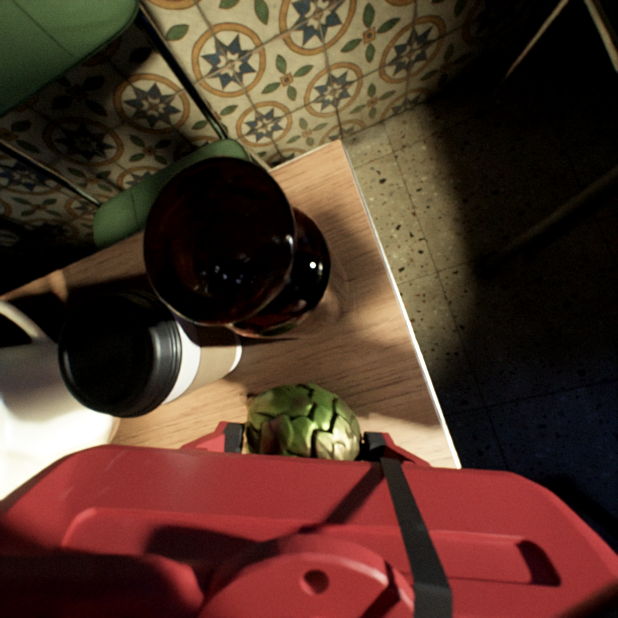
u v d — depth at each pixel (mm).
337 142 236
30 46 395
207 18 576
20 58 403
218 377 216
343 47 702
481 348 866
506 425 840
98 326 152
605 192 405
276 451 164
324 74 755
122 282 281
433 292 908
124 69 621
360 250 227
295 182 243
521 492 123
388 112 944
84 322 154
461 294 888
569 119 845
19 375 197
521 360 840
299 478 121
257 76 711
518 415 834
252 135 881
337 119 913
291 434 163
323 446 160
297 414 172
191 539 94
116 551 89
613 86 823
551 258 836
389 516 105
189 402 256
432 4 668
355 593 74
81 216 1018
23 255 975
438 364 893
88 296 291
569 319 817
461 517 107
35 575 69
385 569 77
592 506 685
